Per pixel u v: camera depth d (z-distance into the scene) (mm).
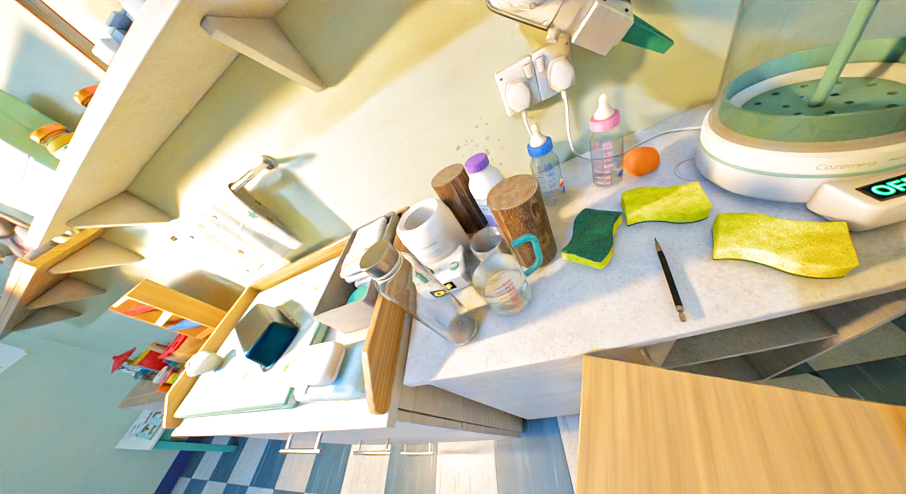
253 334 541
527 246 360
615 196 423
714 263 278
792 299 222
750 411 176
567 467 806
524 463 869
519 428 902
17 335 1298
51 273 668
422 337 420
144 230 709
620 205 405
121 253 753
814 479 142
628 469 189
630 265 328
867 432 142
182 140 511
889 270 198
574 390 510
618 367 240
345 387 369
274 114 483
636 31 334
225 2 269
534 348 317
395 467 1067
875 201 204
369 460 1142
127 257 763
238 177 587
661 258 306
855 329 392
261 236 647
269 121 492
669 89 466
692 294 269
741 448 166
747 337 486
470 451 977
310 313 600
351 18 378
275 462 1386
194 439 1844
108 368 1581
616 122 357
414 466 1034
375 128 515
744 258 258
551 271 385
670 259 307
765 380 709
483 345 356
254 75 429
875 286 197
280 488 1254
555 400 596
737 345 487
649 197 355
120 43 272
